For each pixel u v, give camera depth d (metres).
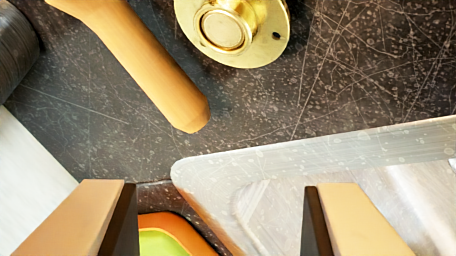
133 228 0.093
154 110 0.352
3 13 0.326
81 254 0.072
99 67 0.343
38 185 0.436
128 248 0.089
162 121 0.356
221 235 0.424
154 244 0.417
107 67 0.340
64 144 0.424
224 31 0.245
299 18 0.261
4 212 0.412
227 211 0.397
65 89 0.373
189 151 0.368
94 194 0.089
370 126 0.291
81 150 0.420
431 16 0.234
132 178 0.420
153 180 0.411
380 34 0.250
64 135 0.415
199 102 0.295
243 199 0.405
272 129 0.321
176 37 0.300
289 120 0.311
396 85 0.266
